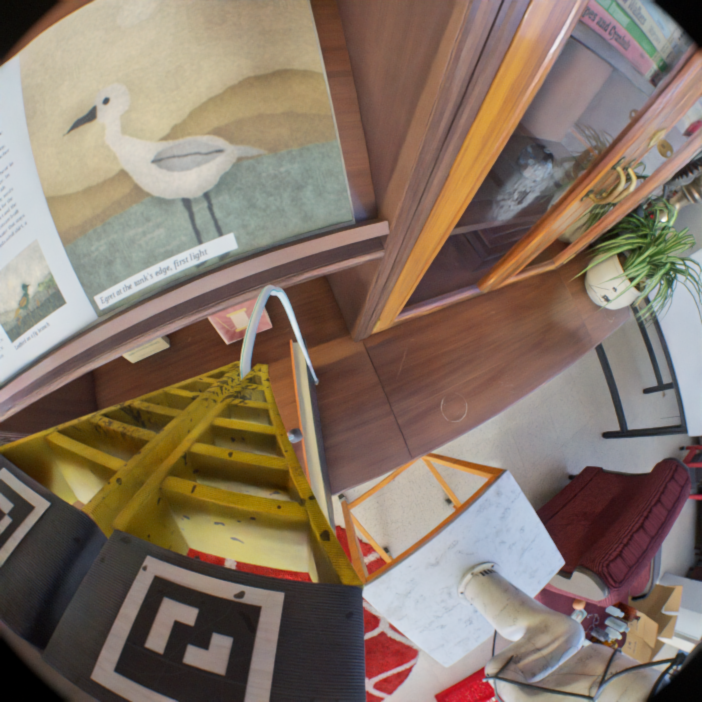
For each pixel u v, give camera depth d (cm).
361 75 15.6
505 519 51.6
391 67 12.4
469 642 41.4
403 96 13.2
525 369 60.3
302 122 17.1
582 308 68.2
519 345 61.8
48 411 31.1
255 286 24.0
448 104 11.4
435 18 7.3
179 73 11.3
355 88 17.4
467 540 49.8
